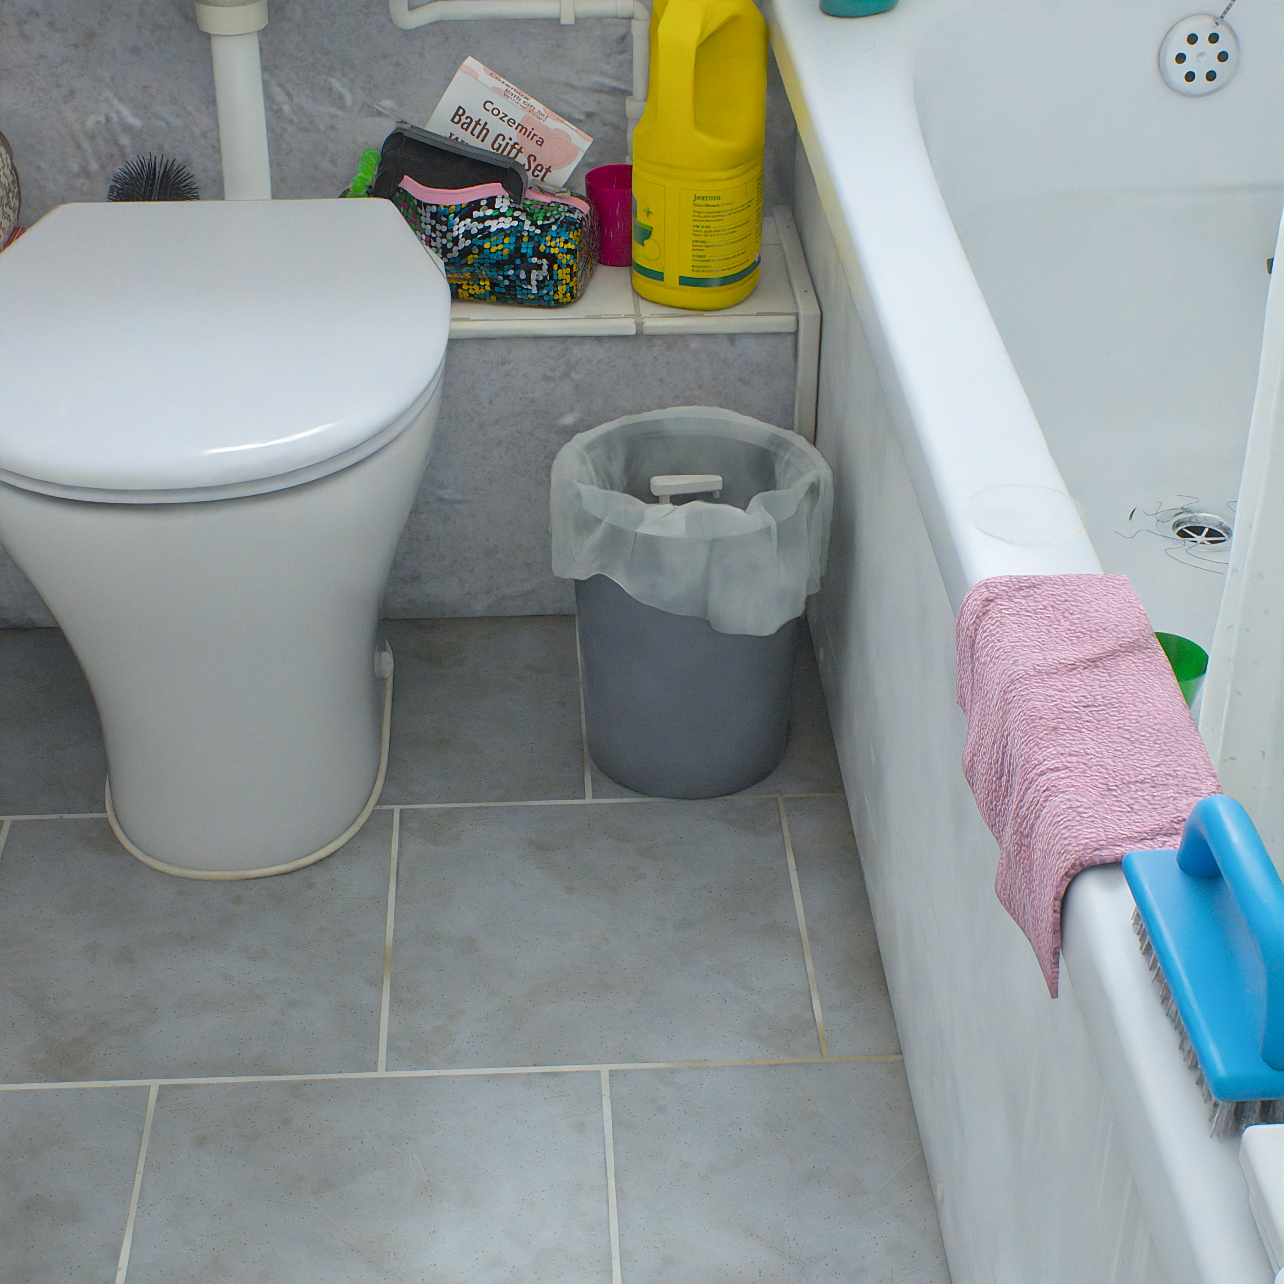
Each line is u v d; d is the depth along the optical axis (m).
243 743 1.670
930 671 1.427
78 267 1.672
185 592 1.513
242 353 1.549
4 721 1.918
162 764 1.689
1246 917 0.749
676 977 1.648
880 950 1.665
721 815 1.811
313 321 1.594
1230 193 1.934
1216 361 1.987
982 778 1.001
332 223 1.744
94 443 1.445
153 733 1.667
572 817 1.808
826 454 1.896
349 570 1.577
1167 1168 0.750
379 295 1.635
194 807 1.708
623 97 2.034
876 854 1.673
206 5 1.848
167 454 1.436
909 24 1.750
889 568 1.579
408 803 1.823
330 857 1.764
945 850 1.390
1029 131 1.895
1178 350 1.983
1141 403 1.991
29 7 1.964
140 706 1.646
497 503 1.998
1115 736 0.939
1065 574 1.043
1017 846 0.932
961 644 1.052
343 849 1.773
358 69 2.009
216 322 1.591
